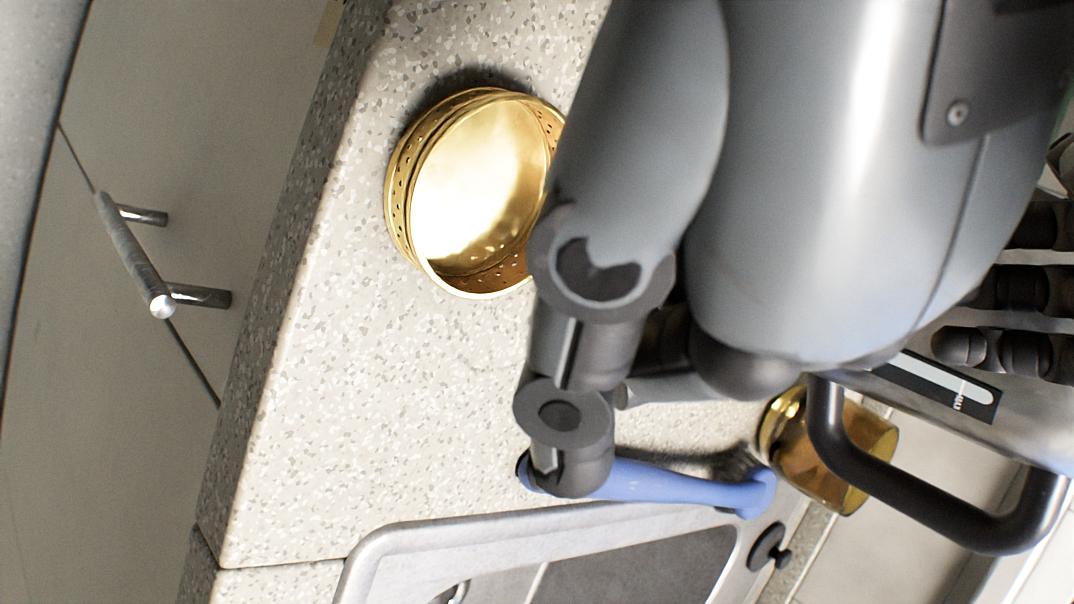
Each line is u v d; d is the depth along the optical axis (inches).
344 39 9.87
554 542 16.50
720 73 3.29
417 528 13.23
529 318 5.19
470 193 11.08
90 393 20.54
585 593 28.31
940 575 24.08
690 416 18.38
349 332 10.73
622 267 4.24
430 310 11.57
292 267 10.02
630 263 4.21
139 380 17.05
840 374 15.01
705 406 18.68
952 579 23.76
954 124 3.19
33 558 26.03
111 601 17.68
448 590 25.94
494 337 12.74
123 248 13.53
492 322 12.56
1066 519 24.48
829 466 17.45
